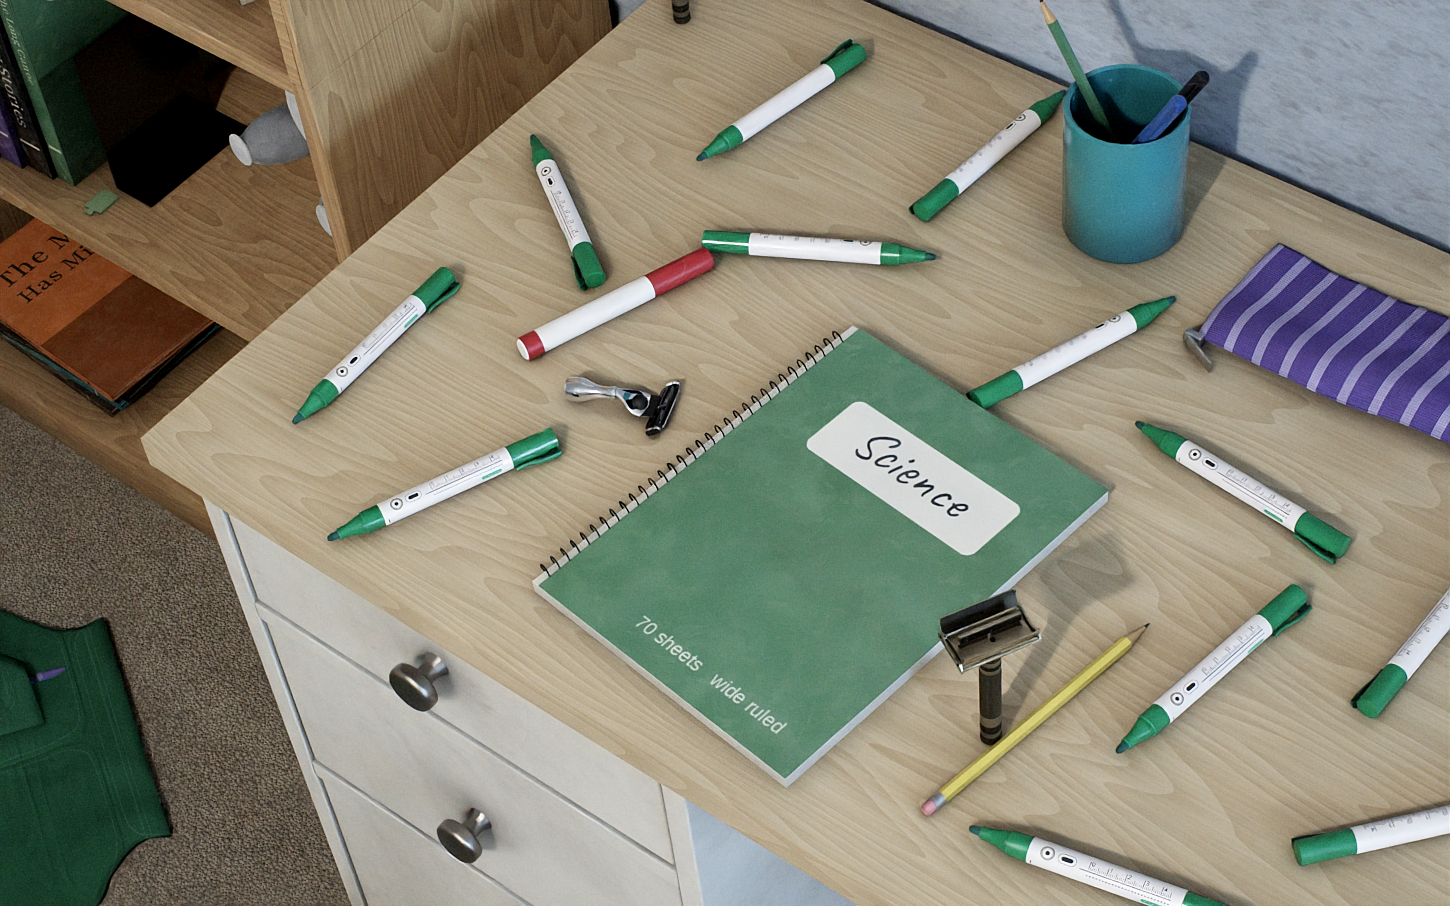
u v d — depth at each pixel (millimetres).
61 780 2360
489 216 1721
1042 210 1680
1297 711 1410
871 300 1640
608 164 1744
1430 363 1549
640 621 1477
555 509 1550
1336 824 1361
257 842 2311
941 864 1367
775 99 1751
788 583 1486
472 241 1707
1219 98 1691
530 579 1517
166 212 2228
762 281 1660
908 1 1828
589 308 1637
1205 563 1482
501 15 1929
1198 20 1657
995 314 1623
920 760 1411
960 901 1351
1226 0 1630
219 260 2183
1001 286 1639
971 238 1669
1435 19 1528
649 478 1543
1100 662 1435
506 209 1724
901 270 1656
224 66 2346
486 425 1599
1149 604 1466
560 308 1660
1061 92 1739
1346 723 1402
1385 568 1468
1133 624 1458
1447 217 1628
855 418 1563
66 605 2510
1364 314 1586
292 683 1800
